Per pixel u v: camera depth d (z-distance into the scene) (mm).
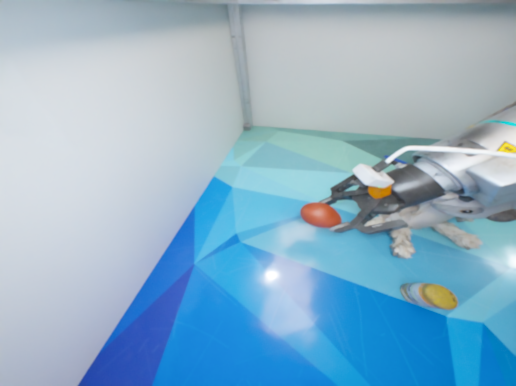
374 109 818
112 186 306
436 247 500
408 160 786
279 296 415
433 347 353
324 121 917
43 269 236
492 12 504
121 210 333
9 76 178
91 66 243
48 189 224
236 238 519
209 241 512
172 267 461
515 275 448
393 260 474
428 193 216
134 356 343
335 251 492
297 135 939
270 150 840
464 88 687
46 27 195
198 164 576
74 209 257
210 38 501
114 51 267
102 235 306
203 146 584
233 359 340
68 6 209
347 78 716
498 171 164
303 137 924
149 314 390
